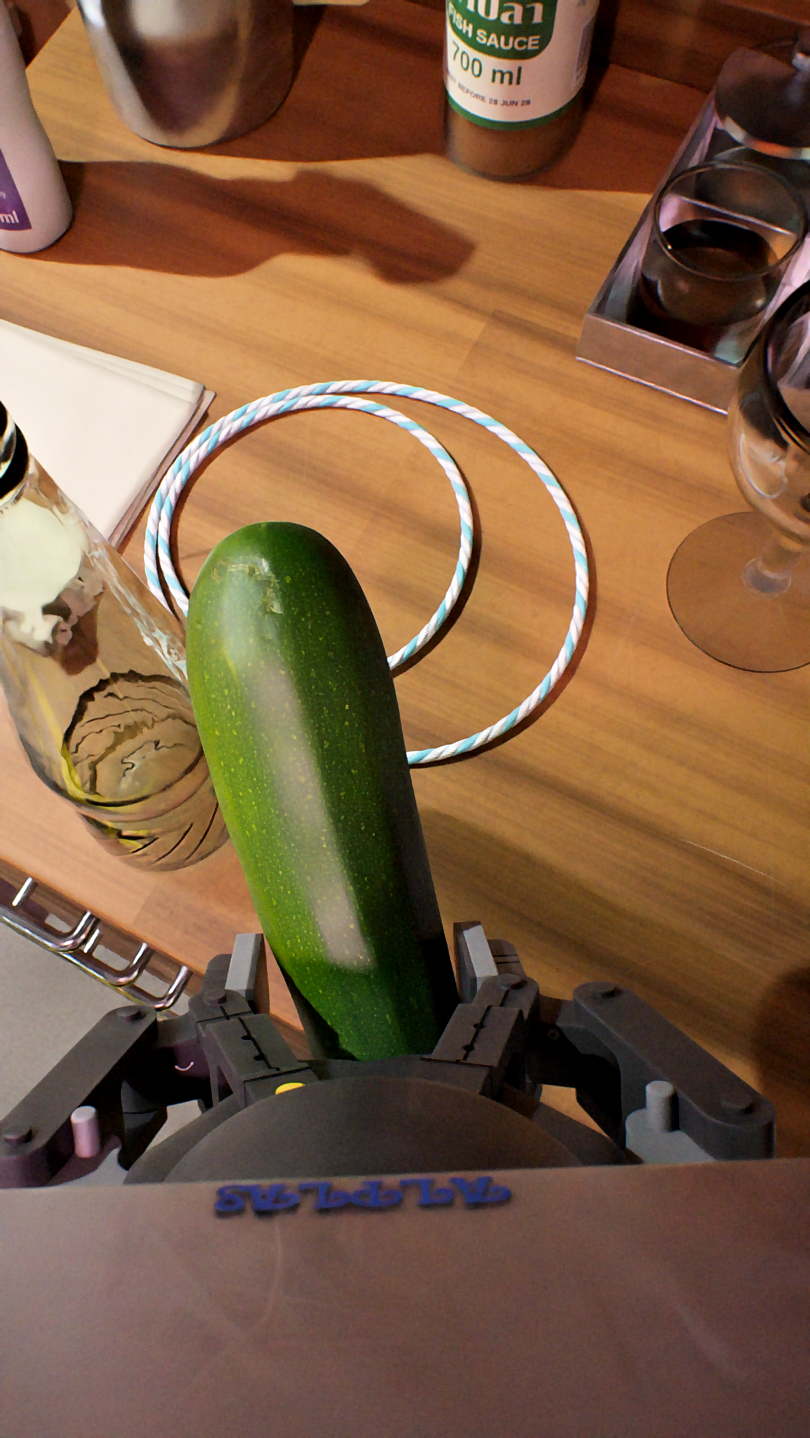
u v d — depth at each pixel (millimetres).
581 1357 68
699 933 448
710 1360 67
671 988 442
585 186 579
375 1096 153
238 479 540
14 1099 1335
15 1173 194
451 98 557
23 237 586
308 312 569
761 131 493
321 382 554
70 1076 219
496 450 531
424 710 491
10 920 549
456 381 547
